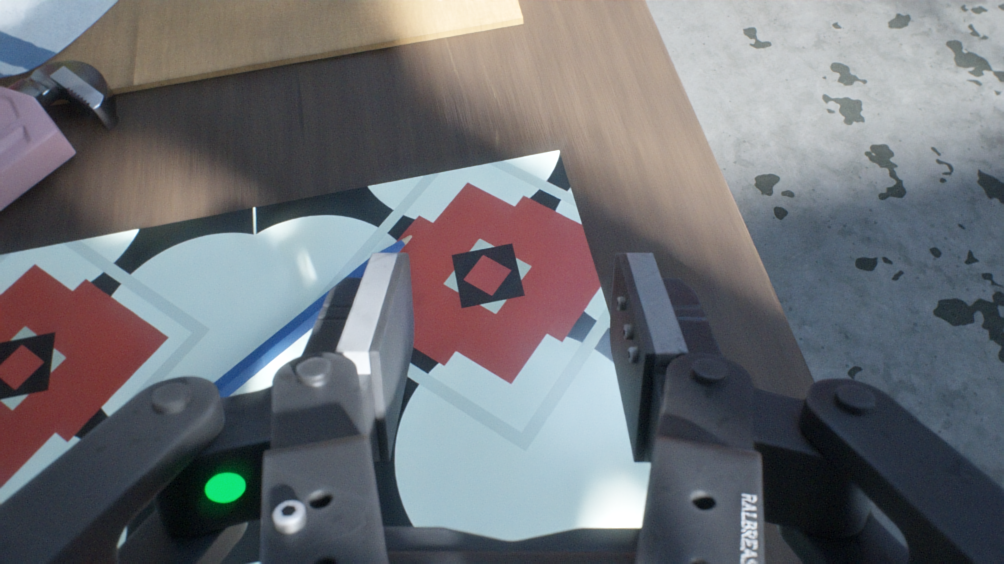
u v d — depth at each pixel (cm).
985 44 139.6
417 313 32.0
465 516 27.6
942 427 103.3
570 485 28.0
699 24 146.3
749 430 9.7
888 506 8.9
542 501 27.7
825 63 139.2
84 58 40.8
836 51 140.7
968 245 117.8
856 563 10.2
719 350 12.2
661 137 36.5
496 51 40.1
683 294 13.8
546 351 30.8
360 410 10.1
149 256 34.3
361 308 12.6
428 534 8.4
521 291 32.3
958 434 102.6
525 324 31.5
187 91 39.8
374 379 11.7
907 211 121.6
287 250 34.0
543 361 30.6
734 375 10.7
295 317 31.3
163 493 10.3
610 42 40.0
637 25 40.6
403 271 14.1
